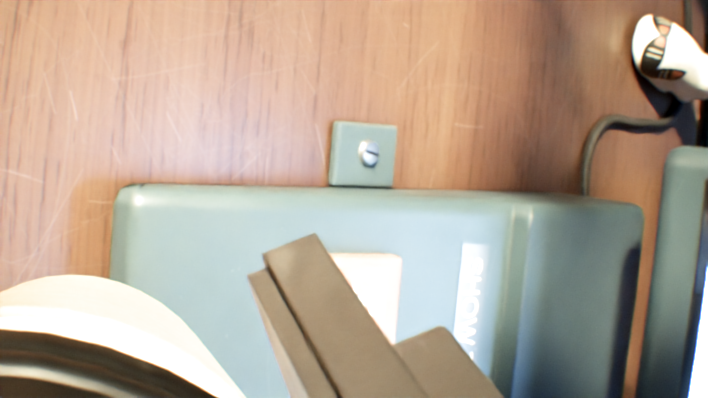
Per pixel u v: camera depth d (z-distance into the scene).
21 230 0.256
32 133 0.256
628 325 0.398
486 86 0.392
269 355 0.293
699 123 1.991
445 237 0.326
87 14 0.263
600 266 0.375
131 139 0.279
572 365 0.369
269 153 0.316
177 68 0.287
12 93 0.250
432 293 0.326
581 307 0.368
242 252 0.284
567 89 0.434
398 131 0.358
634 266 0.395
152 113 0.283
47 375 0.074
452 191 0.366
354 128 0.337
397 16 0.351
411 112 0.362
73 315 0.099
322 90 0.330
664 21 0.464
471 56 0.383
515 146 0.410
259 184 0.315
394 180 0.360
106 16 0.268
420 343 0.084
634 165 0.486
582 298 0.368
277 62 0.314
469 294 0.334
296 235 0.294
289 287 0.082
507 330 0.343
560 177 0.438
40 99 0.256
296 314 0.078
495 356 0.345
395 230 0.314
